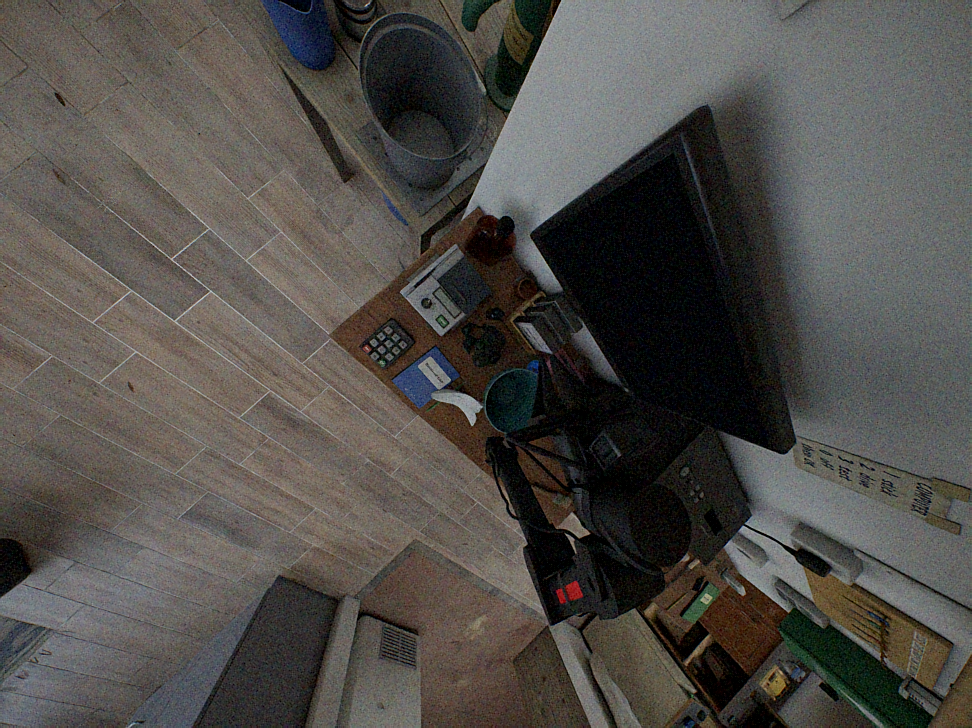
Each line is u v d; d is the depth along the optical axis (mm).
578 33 239
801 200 205
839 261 213
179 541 1223
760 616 2099
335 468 1374
